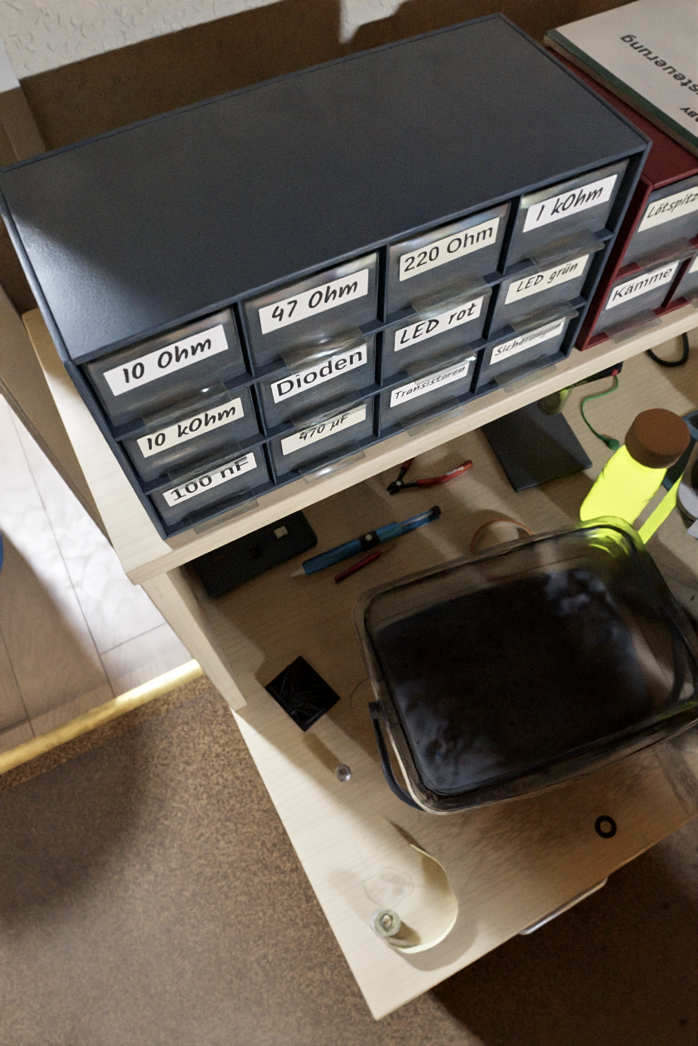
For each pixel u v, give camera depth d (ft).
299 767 2.516
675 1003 4.218
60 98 1.456
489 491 3.017
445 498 3.003
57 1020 4.206
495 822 2.426
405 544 2.908
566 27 1.403
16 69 1.368
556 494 3.008
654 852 4.619
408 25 1.696
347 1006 4.243
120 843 4.676
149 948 4.391
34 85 1.409
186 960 4.361
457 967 2.228
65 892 4.538
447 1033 4.172
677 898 4.489
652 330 1.630
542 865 2.362
